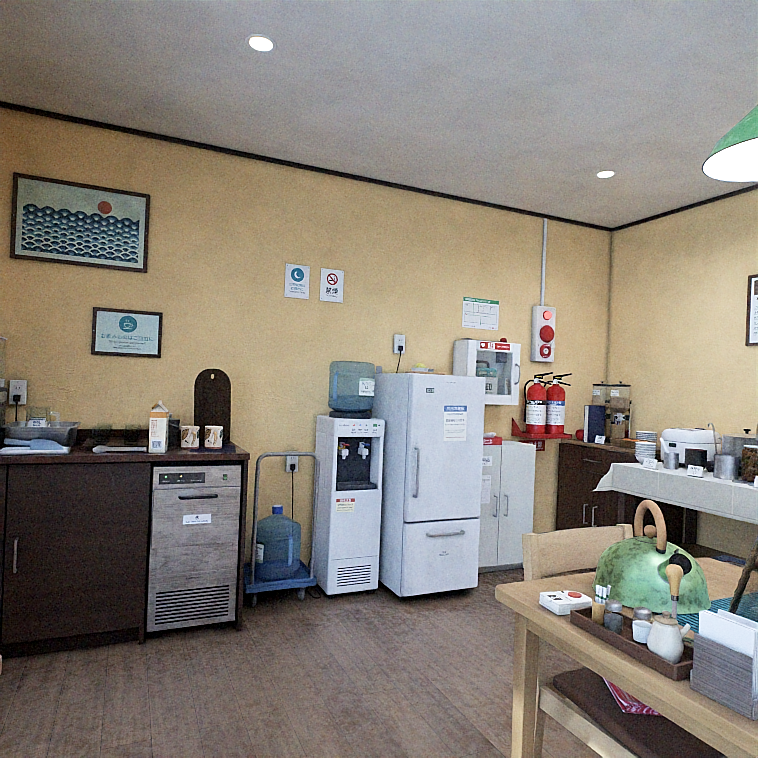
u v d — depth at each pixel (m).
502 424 4.000
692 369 3.738
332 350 3.463
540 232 4.121
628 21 1.955
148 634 2.594
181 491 2.537
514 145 2.978
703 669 0.899
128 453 2.478
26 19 2.079
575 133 2.813
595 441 3.946
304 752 1.811
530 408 3.925
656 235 4.038
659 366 3.972
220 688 2.166
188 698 2.089
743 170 1.295
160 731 1.888
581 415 4.306
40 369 2.821
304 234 3.380
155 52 2.258
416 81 2.394
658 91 2.395
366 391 3.211
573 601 1.209
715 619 0.892
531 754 1.319
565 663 2.478
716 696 0.880
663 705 0.972
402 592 3.062
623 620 1.146
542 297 4.120
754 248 3.395
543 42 2.092
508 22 1.986
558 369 4.207
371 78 2.384
